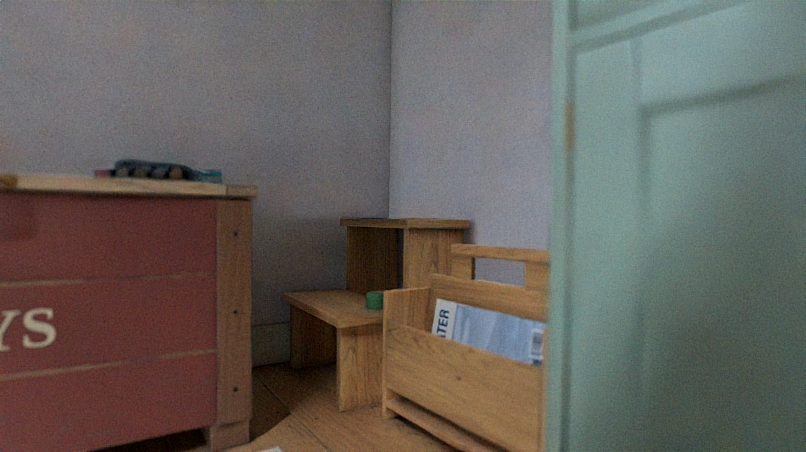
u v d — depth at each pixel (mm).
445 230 1125
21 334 649
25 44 989
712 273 336
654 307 372
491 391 711
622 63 386
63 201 675
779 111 301
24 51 988
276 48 1308
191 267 777
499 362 698
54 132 1024
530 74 1028
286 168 1331
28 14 990
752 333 314
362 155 1471
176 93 1164
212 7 1207
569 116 425
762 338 309
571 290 429
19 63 984
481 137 1162
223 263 799
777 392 301
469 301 916
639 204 377
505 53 1092
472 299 909
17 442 648
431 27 1335
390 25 1520
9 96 976
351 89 1444
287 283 1340
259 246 1292
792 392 294
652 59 365
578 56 422
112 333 714
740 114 320
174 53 1159
